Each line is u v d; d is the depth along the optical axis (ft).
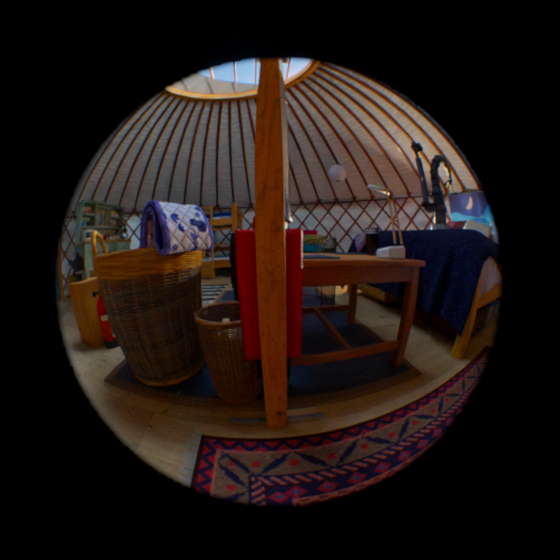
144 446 0.771
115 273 1.239
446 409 0.938
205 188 11.222
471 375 1.146
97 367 1.599
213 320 1.917
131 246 10.124
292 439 1.182
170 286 1.616
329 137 7.206
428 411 1.067
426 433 0.801
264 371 1.223
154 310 1.531
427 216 7.708
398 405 1.360
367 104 4.209
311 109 5.714
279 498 0.548
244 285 1.307
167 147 6.657
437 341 2.371
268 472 0.833
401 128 4.424
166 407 1.416
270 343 1.183
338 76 3.174
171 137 6.158
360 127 5.795
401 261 1.641
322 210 13.025
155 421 1.165
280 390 1.270
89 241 5.075
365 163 8.066
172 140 6.480
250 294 1.320
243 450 1.047
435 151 4.267
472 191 4.098
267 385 1.251
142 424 1.047
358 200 11.412
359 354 1.898
